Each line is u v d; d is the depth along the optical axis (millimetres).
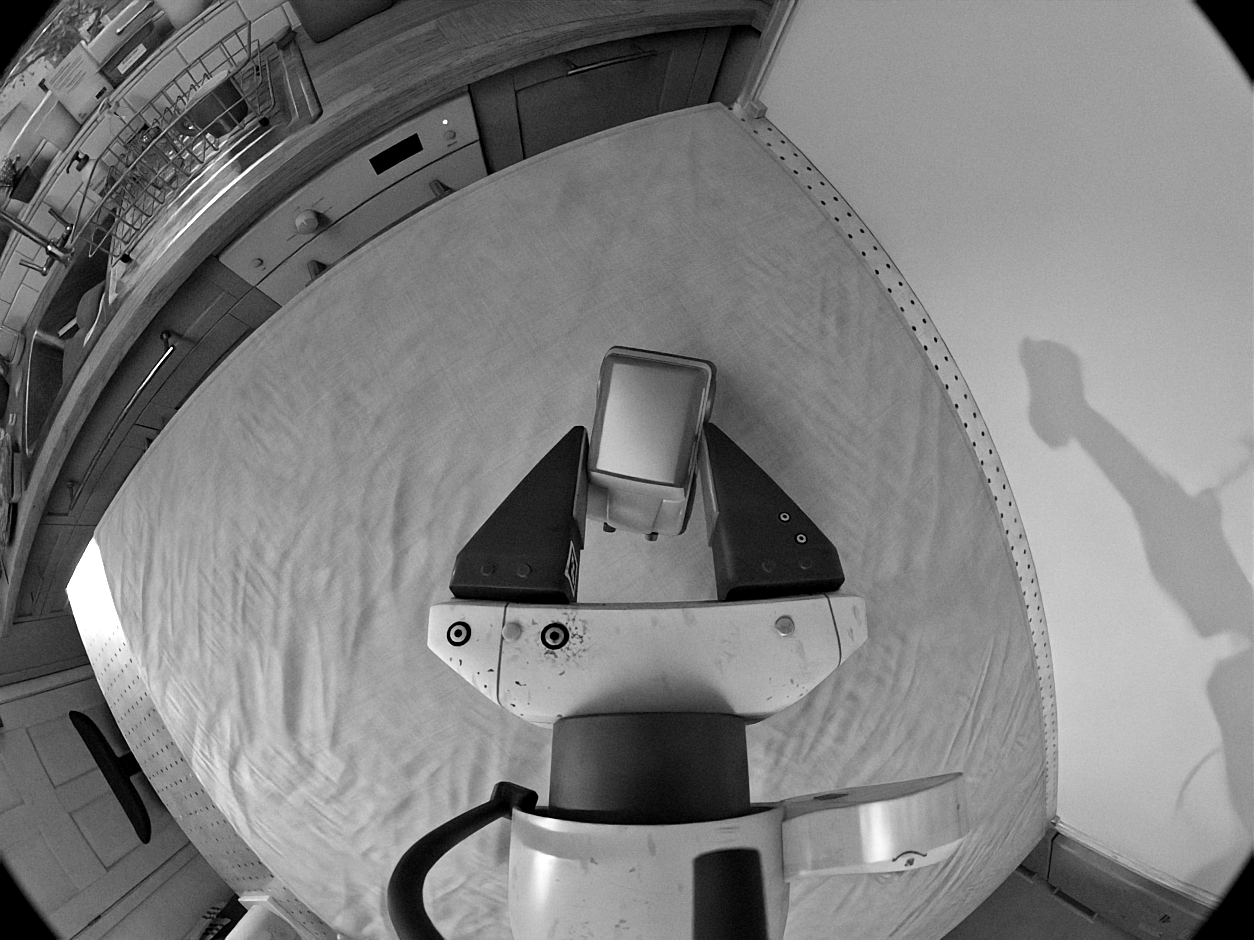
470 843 291
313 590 304
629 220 364
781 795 324
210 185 308
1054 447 299
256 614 294
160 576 278
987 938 524
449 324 339
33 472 217
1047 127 136
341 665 300
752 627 113
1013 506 382
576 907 54
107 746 438
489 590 130
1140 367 165
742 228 375
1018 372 310
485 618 118
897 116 259
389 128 409
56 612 375
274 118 326
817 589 130
